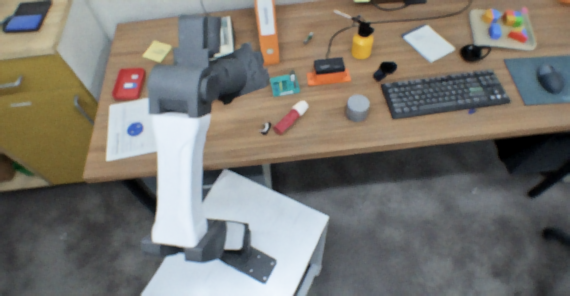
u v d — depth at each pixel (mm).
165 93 446
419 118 1063
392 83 1121
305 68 1192
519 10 1277
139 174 1035
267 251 928
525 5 1289
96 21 1369
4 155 1771
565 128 1037
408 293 1495
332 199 1732
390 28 1268
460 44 1208
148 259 1634
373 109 1089
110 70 1243
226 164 1033
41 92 1221
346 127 1061
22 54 1066
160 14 1393
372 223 1659
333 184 1773
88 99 1274
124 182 1155
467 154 1814
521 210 1648
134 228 1715
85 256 1658
